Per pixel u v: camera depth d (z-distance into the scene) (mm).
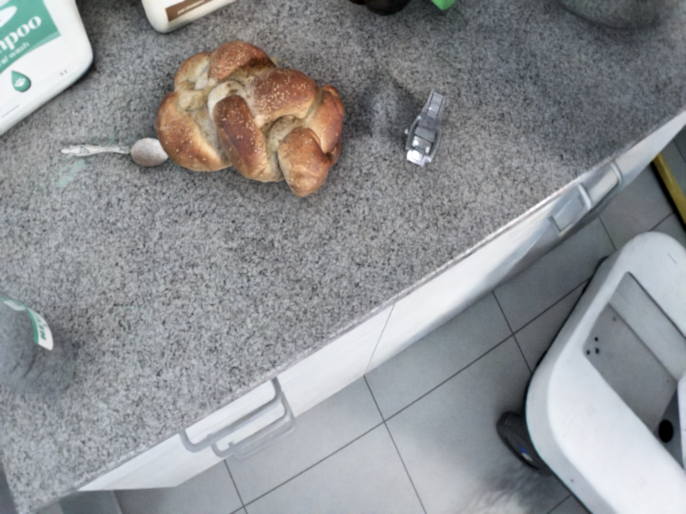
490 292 1455
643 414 1283
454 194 688
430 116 690
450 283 958
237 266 663
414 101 719
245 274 660
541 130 712
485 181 693
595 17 729
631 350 1325
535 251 1287
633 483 1089
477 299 1414
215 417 821
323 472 1461
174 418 618
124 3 757
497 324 1564
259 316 648
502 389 1518
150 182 688
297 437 1484
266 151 644
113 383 626
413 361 1537
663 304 1190
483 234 675
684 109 743
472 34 747
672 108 727
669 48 754
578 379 1148
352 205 683
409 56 736
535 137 709
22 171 691
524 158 701
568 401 1136
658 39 757
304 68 729
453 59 736
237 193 685
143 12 752
